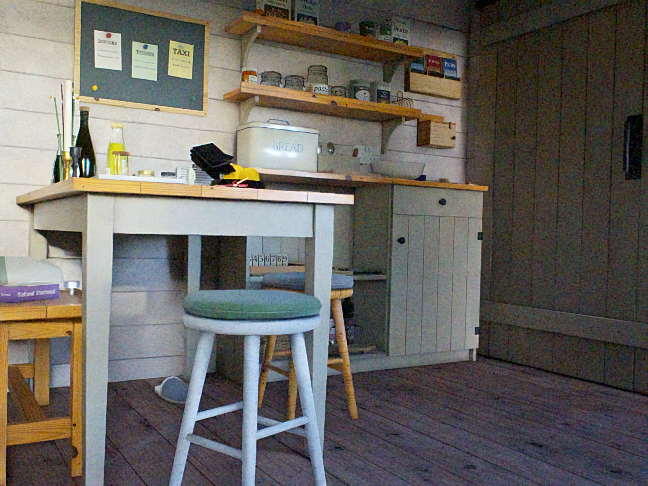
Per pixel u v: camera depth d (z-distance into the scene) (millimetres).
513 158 3278
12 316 1497
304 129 2765
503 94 3341
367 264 3138
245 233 1698
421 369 3075
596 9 2856
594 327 2843
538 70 3152
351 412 2224
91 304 1493
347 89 3226
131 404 2334
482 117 3469
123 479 1636
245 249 2637
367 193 3145
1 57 2424
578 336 2914
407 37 3279
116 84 2634
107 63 2613
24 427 1588
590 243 2886
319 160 3022
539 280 3126
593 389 2753
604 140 2831
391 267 2990
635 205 2701
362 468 1756
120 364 2683
